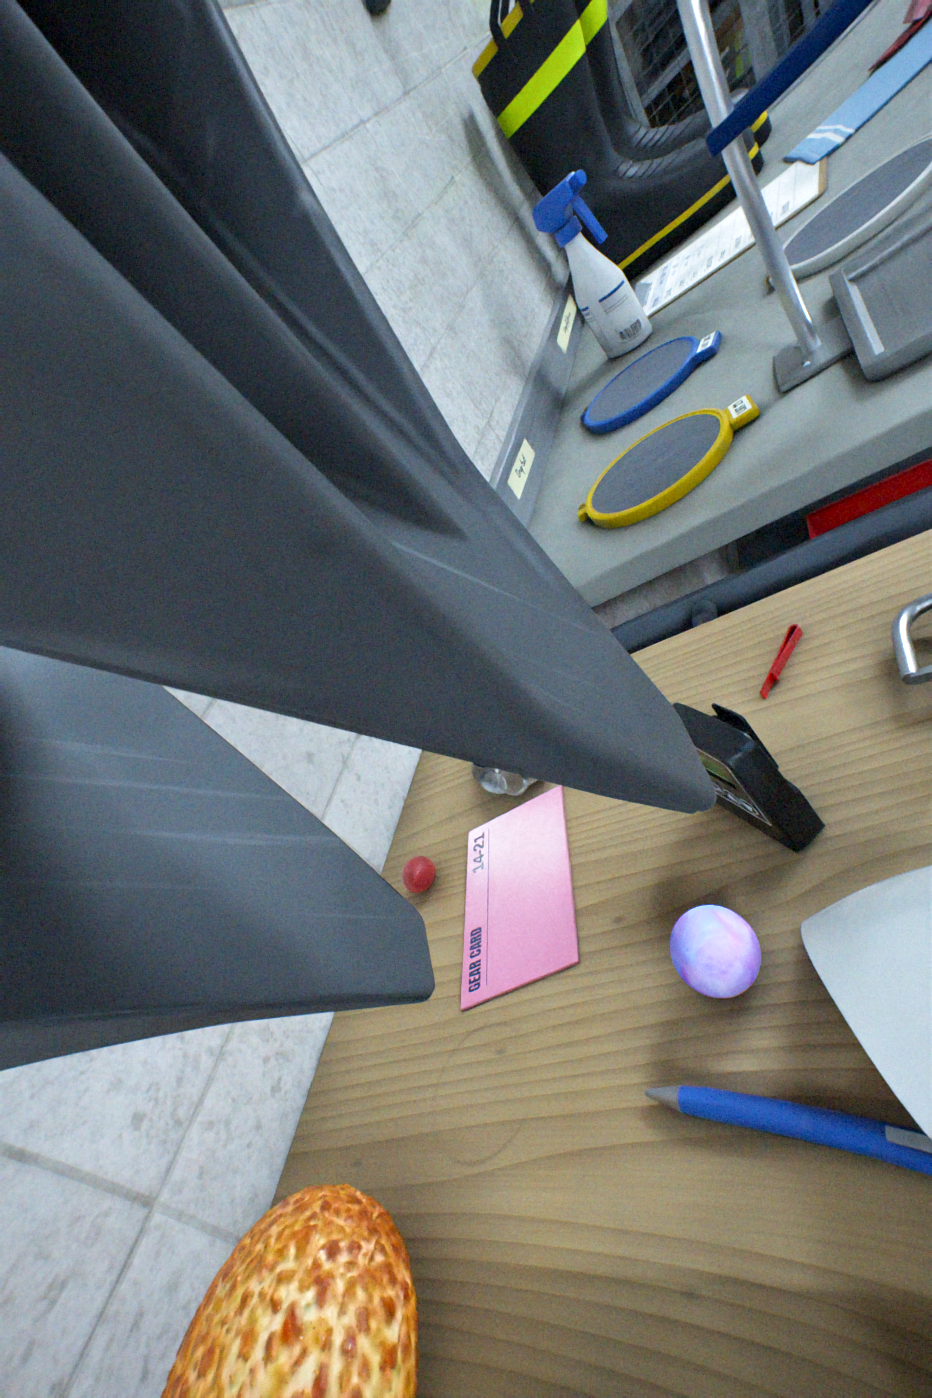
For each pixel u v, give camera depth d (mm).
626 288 1098
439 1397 301
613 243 1397
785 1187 268
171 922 93
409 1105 391
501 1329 298
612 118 1446
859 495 1541
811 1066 285
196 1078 405
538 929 410
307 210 71
